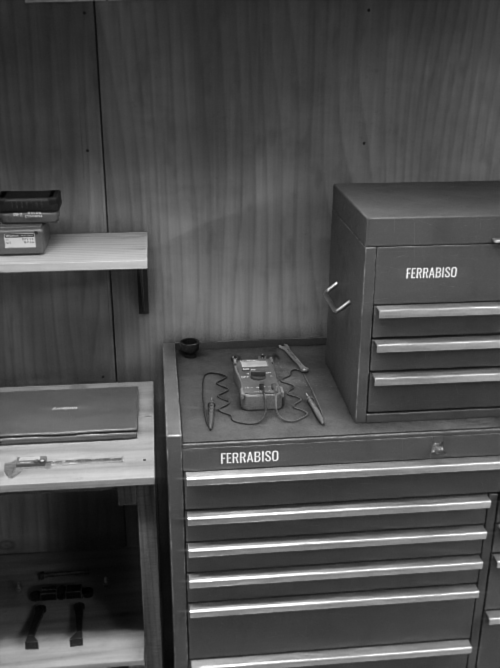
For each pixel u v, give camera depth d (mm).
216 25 1807
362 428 1679
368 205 1633
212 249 1990
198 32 1808
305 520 1716
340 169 1952
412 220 1550
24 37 1774
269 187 1950
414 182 1838
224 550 1692
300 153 1928
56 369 2059
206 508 1680
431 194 1727
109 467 1694
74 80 1816
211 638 1801
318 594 1792
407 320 1624
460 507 1717
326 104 1894
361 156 1947
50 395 1936
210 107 1869
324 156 1937
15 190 1889
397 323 1624
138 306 2022
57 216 1777
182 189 1929
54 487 1647
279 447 1646
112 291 2001
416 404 1695
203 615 1747
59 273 1971
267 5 1803
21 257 1758
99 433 1789
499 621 1840
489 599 1845
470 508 1720
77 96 1829
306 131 1911
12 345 2024
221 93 1860
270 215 1975
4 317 1996
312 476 1650
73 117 1845
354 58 1864
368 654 1838
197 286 2020
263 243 1998
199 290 2024
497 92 1926
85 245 1845
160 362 2083
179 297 2025
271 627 1808
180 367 1951
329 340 1924
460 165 1980
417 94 1908
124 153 1885
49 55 1792
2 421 1817
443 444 1685
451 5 1844
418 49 1871
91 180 1899
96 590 2082
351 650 1849
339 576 1748
